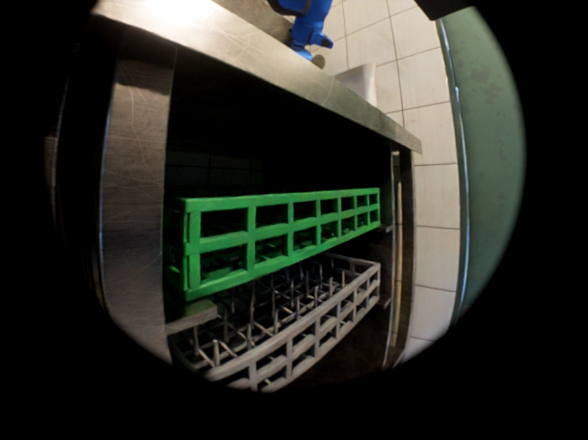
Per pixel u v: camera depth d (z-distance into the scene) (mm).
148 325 114
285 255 284
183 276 186
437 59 644
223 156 868
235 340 640
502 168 570
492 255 553
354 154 640
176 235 212
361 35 851
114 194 112
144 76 129
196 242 195
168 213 243
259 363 537
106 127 112
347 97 283
